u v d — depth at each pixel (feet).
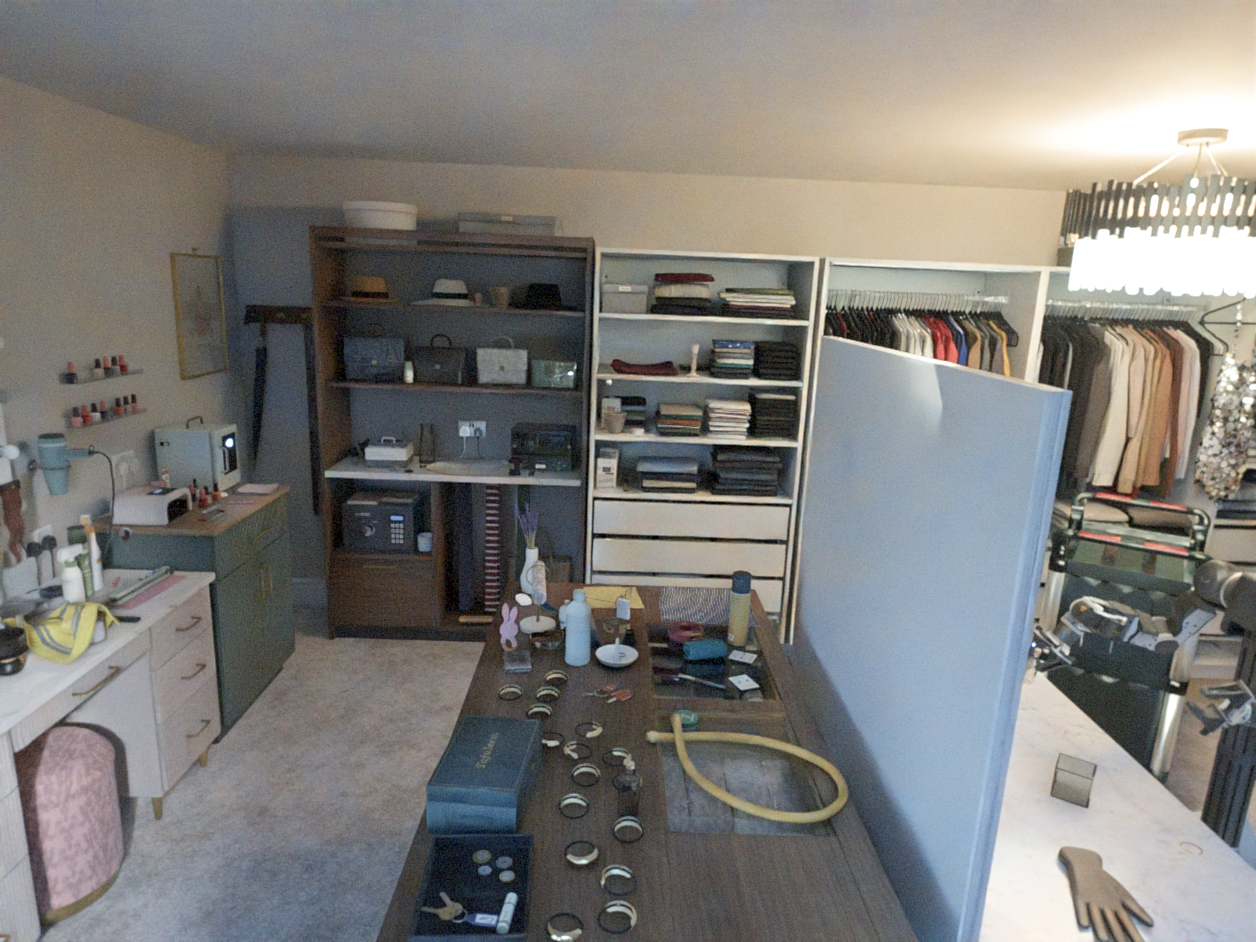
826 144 10.128
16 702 6.559
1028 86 7.038
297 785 9.649
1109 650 9.581
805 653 7.580
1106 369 12.278
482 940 3.718
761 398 12.448
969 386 4.288
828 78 7.049
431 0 5.496
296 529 14.567
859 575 6.042
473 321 13.641
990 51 6.102
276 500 11.510
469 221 12.231
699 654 6.746
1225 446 12.347
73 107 9.383
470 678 12.422
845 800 4.912
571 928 3.904
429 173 13.183
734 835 4.622
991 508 3.990
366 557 13.210
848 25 5.650
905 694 5.034
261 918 7.641
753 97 7.848
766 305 11.993
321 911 7.755
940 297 12.788
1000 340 12.059
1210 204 7.642
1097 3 5.047
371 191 13.236
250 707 11.333
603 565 12.841
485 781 4.515
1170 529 13.076
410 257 13.384
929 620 4.703
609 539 12.746
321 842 8.698
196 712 9.329
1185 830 5.795
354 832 8.875
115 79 8.210
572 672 6.485
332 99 8.722
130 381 10.688
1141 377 12.283
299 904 7.830
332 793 9.528
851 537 6.277
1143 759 9.567
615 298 11.929
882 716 5.433
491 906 3.999
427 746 10.567
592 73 7.210
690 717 5.756
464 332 13.682
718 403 12.441
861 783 5.817
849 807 4.918
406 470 12.994
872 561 5.757
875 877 4.333
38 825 7.174
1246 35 5.516
